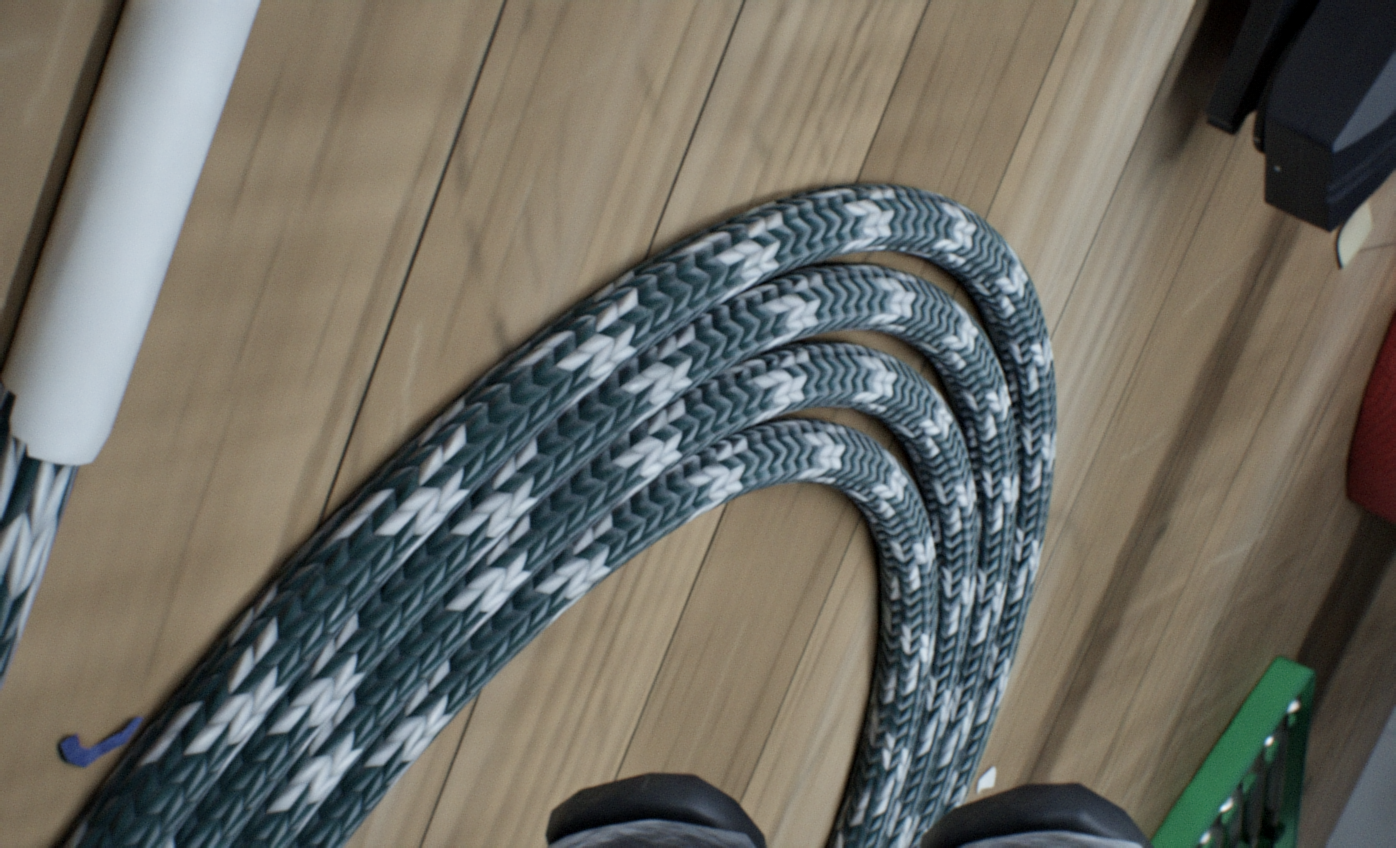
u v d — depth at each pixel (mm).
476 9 265
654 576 358
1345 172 414
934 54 355
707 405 331
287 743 284
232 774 281
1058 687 536
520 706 344
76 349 226
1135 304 467
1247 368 541
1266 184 425
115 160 222
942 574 433
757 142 326
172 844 279
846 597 419
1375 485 646
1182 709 627
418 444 288
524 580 310
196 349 253
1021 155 395
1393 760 853
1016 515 450
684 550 362
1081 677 546
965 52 362
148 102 220
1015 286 392
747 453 347
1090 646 541
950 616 441
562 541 313
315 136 253
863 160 352
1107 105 413
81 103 225
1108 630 546
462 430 289
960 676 462
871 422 395
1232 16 440
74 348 226
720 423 333
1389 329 618
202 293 250
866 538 415
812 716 431
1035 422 430
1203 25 431
